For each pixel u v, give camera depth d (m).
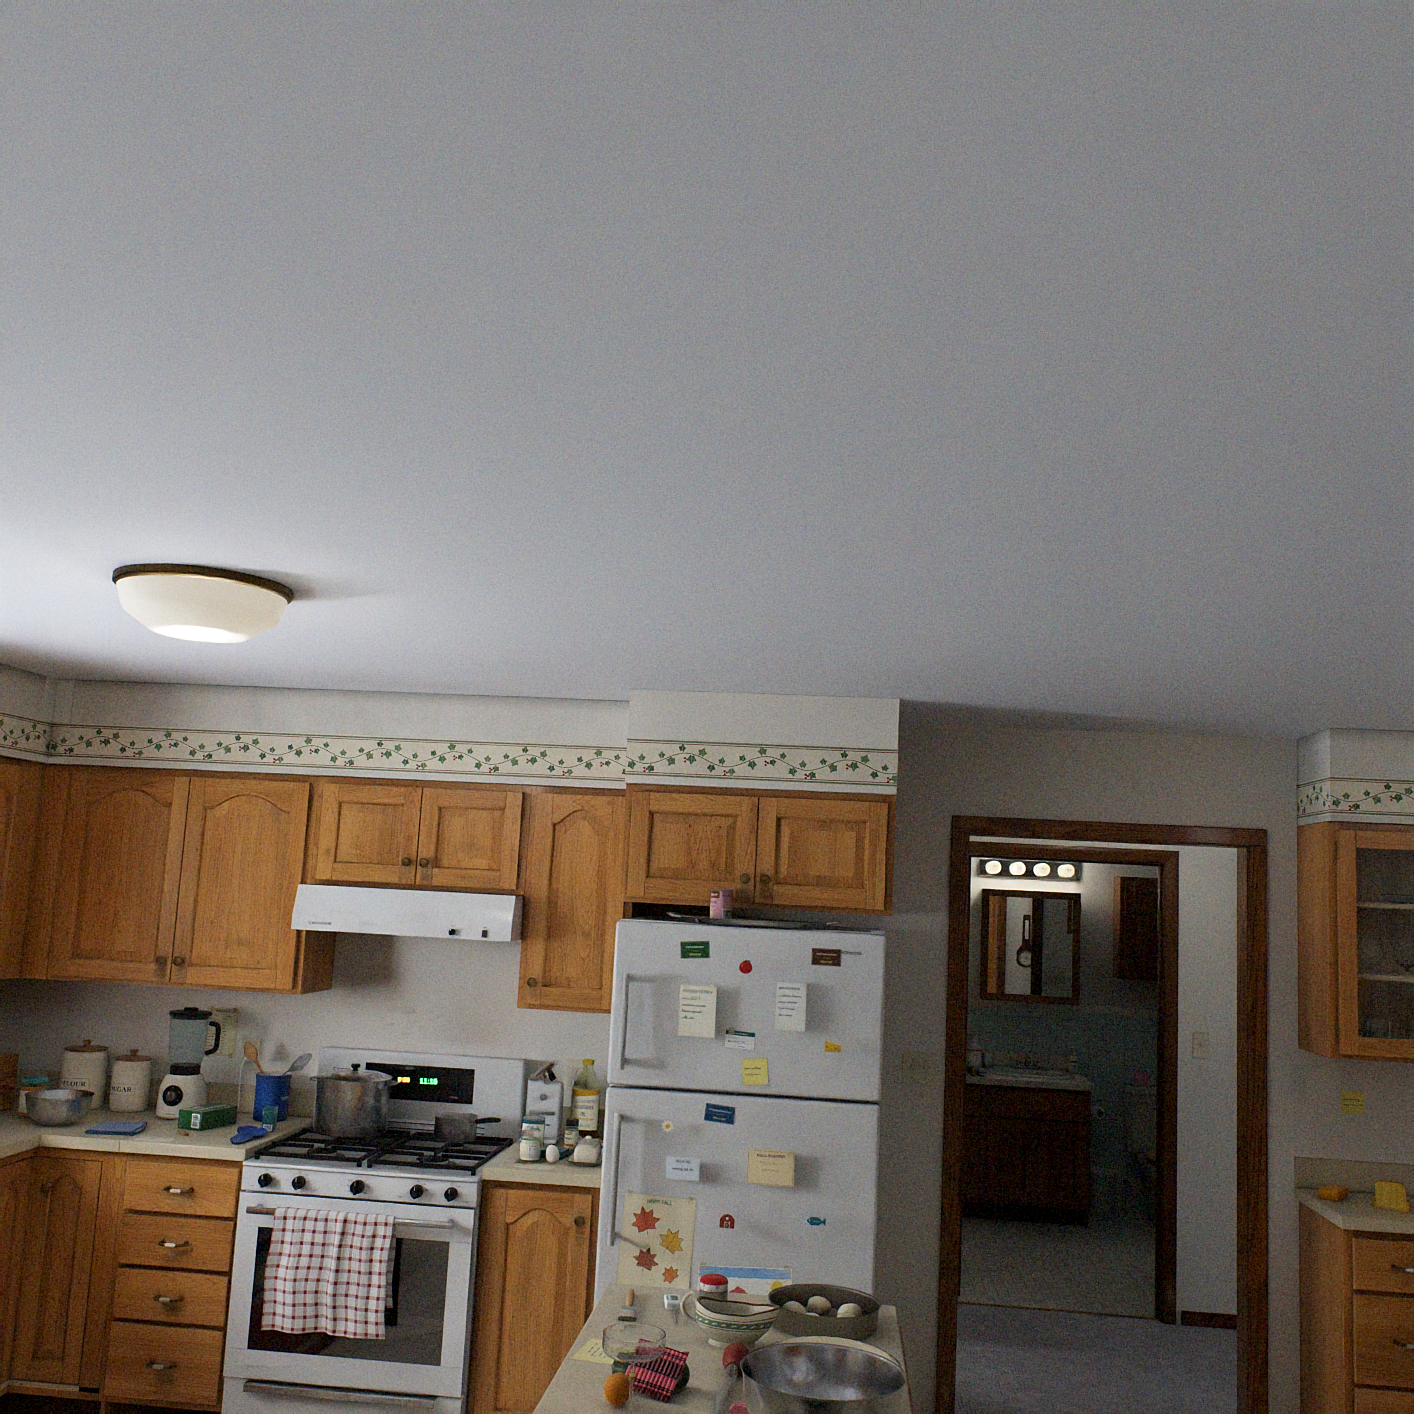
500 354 1.698
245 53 1.097
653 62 1.081
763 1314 2.716
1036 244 1.345
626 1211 4.131
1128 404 1.755
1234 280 1.399
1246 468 1.981
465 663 4.156
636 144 1.202
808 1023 4.156
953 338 1.579
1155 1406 5.102
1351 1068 4.720
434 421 1.961
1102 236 1.322
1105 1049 8.521
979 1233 7.642
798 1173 4.099
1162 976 6.374
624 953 4.238
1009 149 1.179
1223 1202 6.193
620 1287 3.096
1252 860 4.830
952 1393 4.684
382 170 1.269
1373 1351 4.198
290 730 4.894
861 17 1.012
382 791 4.841
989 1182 7.950
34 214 1.392
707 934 4.221
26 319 1.665
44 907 4.922
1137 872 8.653
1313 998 4.611
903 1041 4.873
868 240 1.355
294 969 4.794
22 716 4.800
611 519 2.436
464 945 5.068
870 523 2.374
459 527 2.546
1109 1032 8.533
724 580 2.867
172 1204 4.407
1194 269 1.380
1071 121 1.132
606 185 1.275
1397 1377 4.182
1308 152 1.159
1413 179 1.193
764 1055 4.156
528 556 2.745
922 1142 4.820
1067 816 4.926
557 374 1.755
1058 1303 6.365
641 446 2.024
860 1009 4.147
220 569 3.007
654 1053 4.188
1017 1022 8.593
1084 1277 6.840
